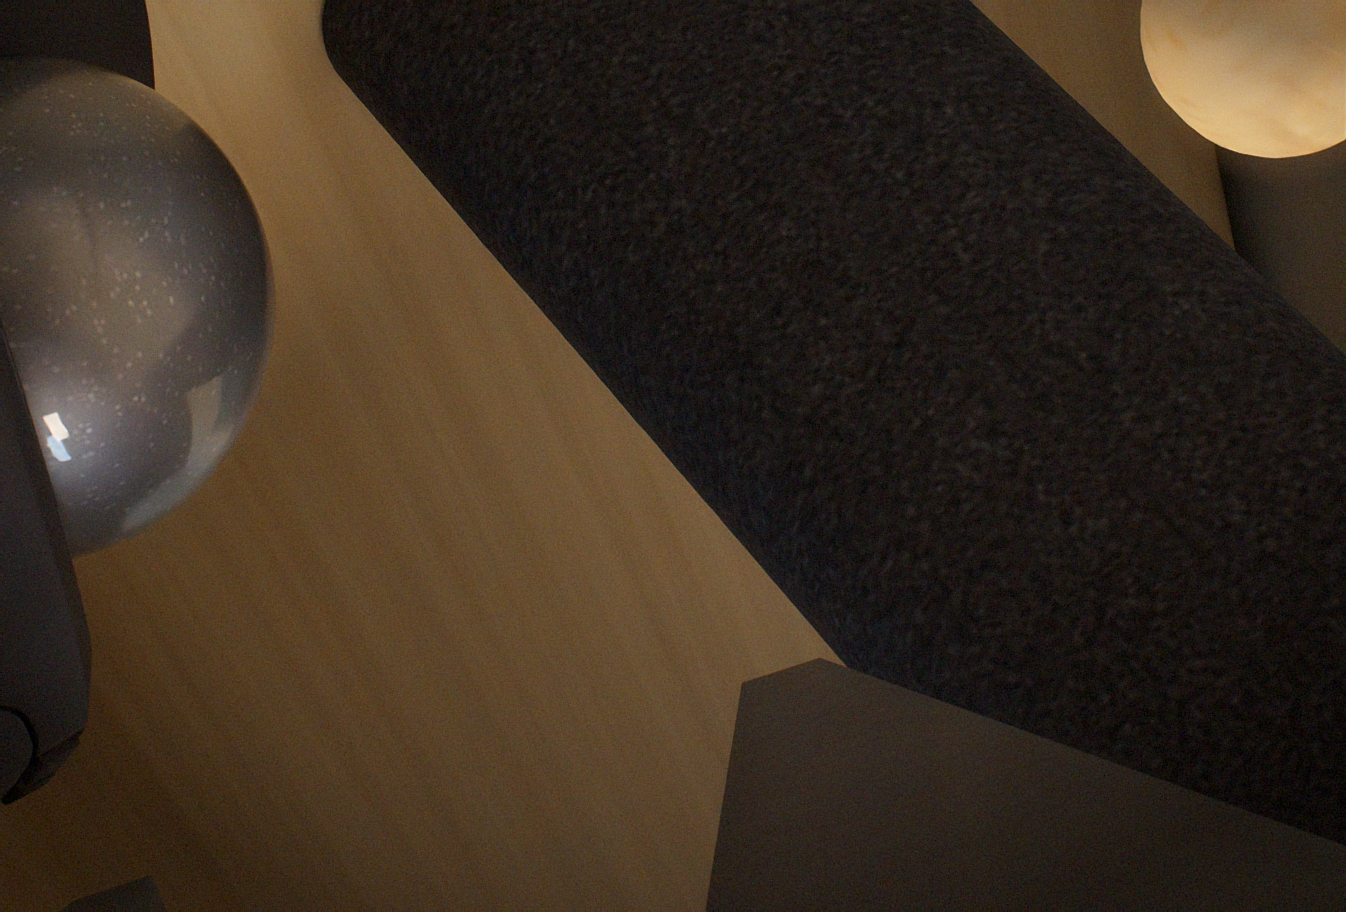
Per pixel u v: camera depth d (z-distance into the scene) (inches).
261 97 11.95
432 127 11.42
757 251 10.62
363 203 12.50
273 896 14.43
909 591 9.96
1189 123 7.16
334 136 12.24
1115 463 9.92
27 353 9.73
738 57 11.02
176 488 10.15
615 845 15.58
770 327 10.48
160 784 13.65
